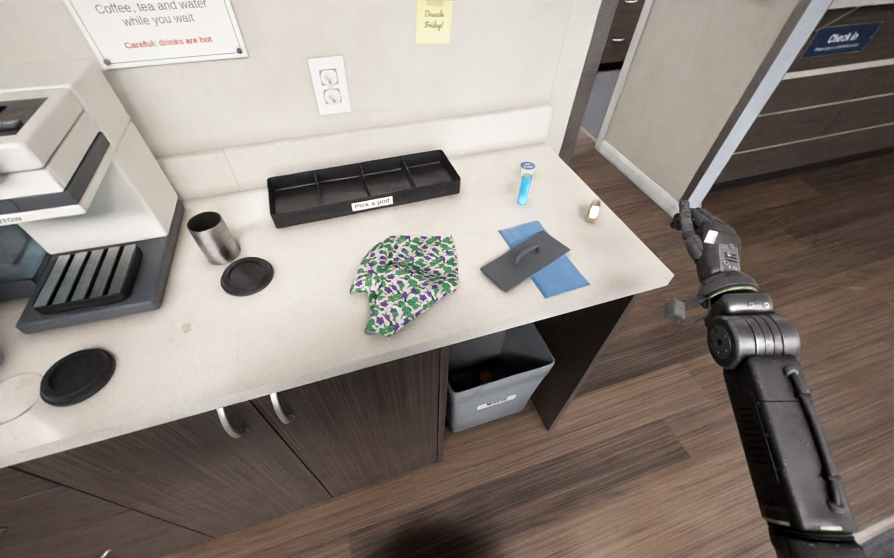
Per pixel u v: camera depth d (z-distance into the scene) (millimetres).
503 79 919
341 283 711
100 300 620
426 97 892
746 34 1701
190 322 648
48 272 676
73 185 509
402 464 1160
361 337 635
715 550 1200
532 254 754
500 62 887
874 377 1610
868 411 1511
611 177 2555
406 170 911
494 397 1242
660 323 1773
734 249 514
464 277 727
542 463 1360
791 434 397
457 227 822
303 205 855
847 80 2046
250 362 601
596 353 1005
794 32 1548
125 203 671
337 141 877
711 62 1874
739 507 1281
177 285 701
